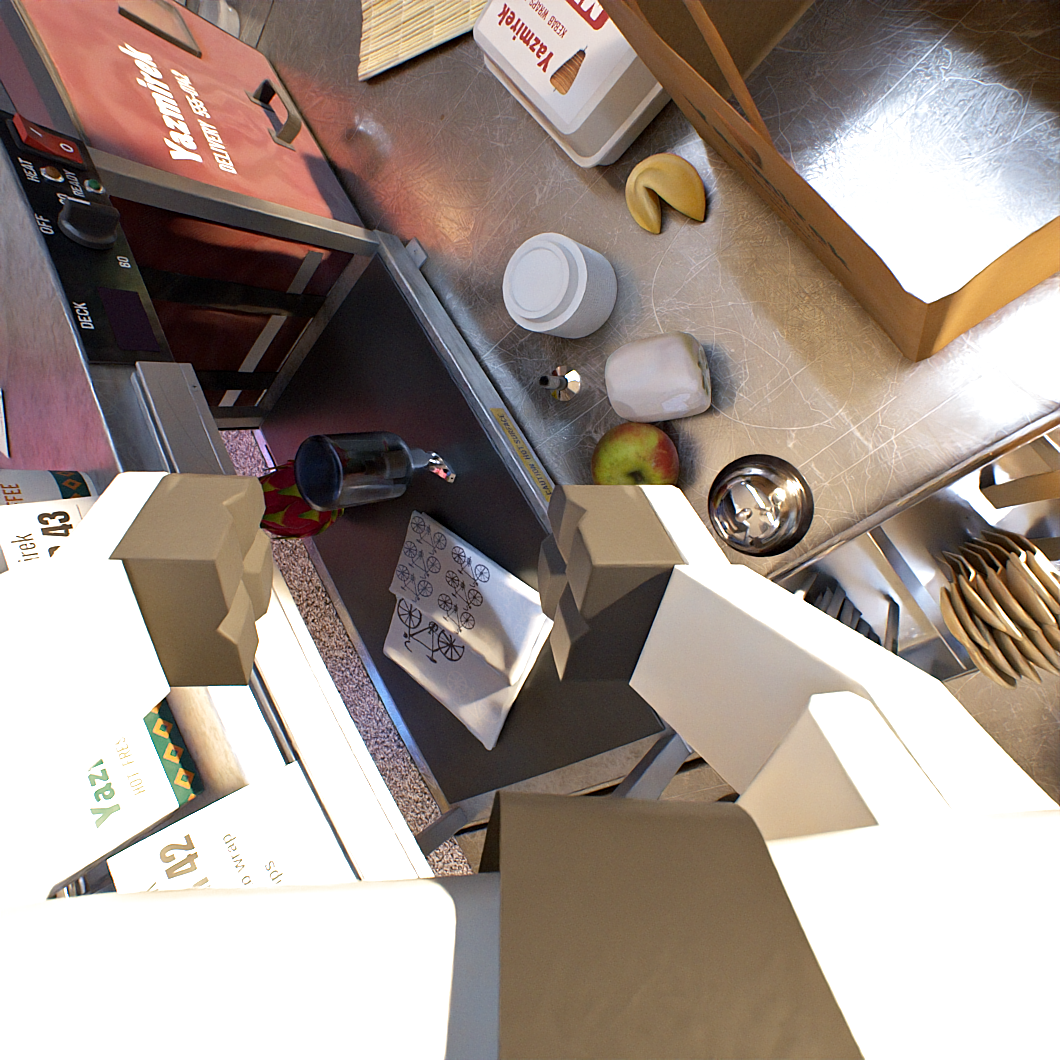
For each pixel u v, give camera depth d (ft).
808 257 1.314
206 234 1.734
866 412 1.292
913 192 1.169
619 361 1.450
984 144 1.094
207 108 1.844
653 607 0.190
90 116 1.456
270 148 1.989
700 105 0.926
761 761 0.169
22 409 1.257
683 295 1.513
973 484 1.178
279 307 2.185
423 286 1.984
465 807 2.128
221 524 0.170
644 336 1.598
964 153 1.112
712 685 0.178
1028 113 1.056
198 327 2.064
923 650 1.253
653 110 1.429
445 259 1.981
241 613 0.187
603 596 0.184
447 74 1.859
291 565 2.835
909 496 1.191
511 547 1.798
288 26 2.320
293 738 0.816
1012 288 0.906
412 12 1.878
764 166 0.859
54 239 1.040
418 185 2.007
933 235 1.160
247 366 2.420
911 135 1.157
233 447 3.030
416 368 1.930
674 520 0.200
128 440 0.941
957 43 1.100
